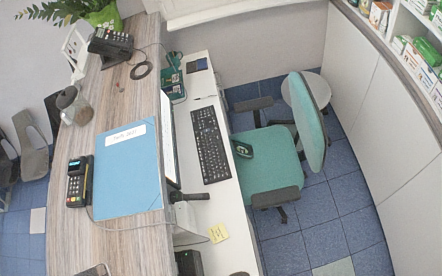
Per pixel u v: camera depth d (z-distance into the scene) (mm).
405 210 1062
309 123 920
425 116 786
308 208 1670
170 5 1244
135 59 1016
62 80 1542
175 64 1551
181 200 1015
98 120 866
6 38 1072
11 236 1961
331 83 1829
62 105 744
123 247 595
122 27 1195
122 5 1212
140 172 697
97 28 987
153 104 844
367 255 1373
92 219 656
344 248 1450
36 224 1999
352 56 1354
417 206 938
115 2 1069
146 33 1119
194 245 985
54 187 746
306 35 1642
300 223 1626
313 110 921
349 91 1550
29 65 1327
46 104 1629
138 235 609
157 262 561
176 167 1078
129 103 874
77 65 1079
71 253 603
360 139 1554
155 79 912
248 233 972
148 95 874
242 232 979
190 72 1523
